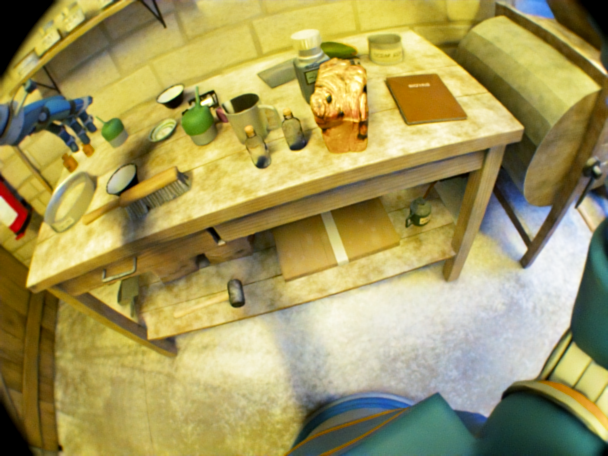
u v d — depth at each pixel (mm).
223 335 1411
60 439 1156
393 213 1307
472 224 987
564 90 589
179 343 1422
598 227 145
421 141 642
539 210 1438
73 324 1588
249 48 947
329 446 406
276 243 1289
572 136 672
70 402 1296
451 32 1001
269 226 784
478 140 633
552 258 1290
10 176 943
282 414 1181
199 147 770
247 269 1291
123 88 909
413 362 1205
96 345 1482
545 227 1052
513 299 1242
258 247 1337
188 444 1143
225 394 1259
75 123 574
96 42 718
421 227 1249
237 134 702
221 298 1198
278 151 698
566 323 1112
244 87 897
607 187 913
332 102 557
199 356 1372
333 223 1292
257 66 965
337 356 1277
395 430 173
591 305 124
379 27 965
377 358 1244
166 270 1249
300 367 1277
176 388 1299
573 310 156
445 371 1156
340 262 1204
